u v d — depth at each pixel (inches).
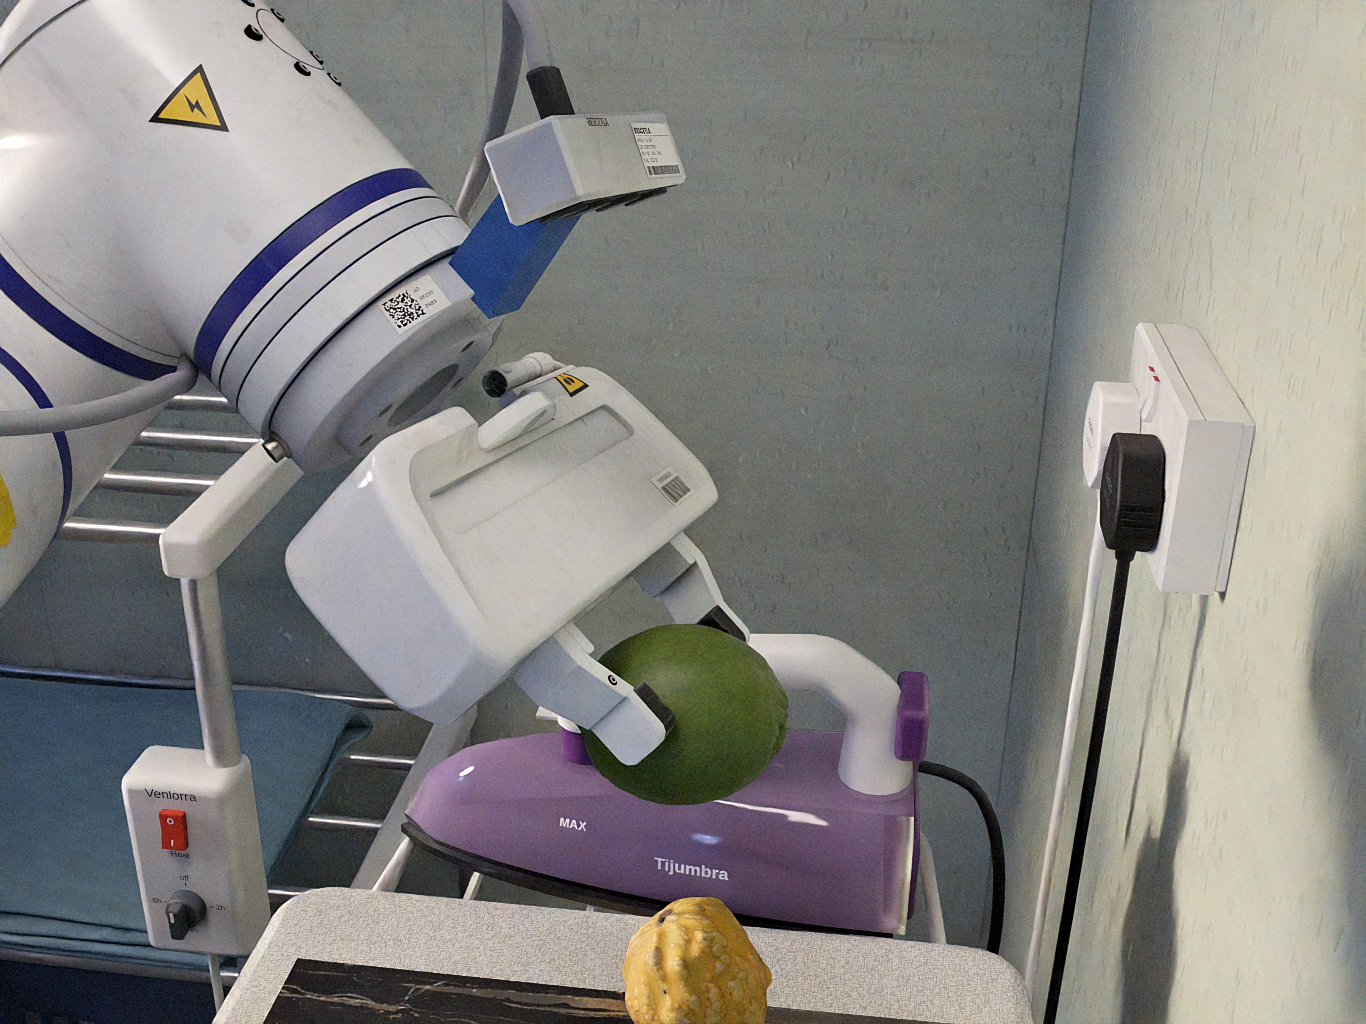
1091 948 38.61
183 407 43.37
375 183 18.76
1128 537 27.57
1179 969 28.86
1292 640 23.03
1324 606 21.58
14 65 18.48
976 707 61.49
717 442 58.09
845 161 53.07
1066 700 45.95
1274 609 24.13
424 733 65.41
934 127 52.20
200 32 18.55
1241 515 26.60
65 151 18.52
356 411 18.99
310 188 18.32
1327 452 21.90
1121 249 41.14
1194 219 32.00
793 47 51.68
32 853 49.82
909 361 55.80
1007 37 50.67
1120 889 35.33
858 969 28.31
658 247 55.20
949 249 53.90
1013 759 58.73
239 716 57.43
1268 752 23.91
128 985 63.61
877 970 28.29
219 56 18.52
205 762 37.61
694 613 21.40
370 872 50.59
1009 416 56.20
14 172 18.87
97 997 64.07
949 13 50.59
